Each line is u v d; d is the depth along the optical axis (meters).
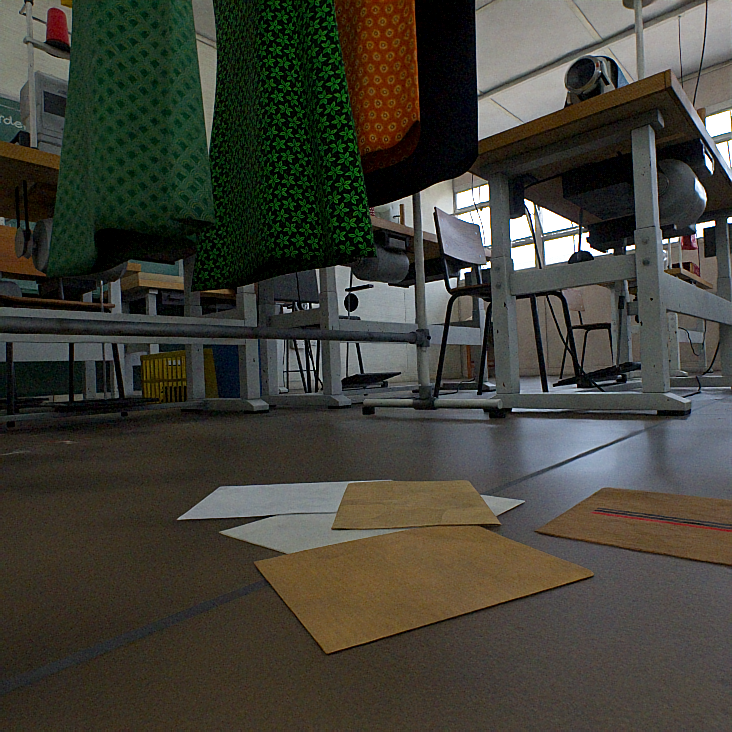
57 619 0.289
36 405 2.635
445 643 0.246
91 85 0.782
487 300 2.375
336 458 0.800
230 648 0.250
